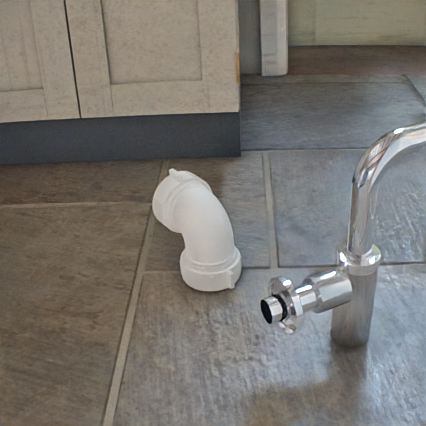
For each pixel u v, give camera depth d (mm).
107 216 1105
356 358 772
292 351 791
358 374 747
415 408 692
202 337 823
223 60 1119
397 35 1915
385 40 1926
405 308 849
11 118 1191
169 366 779
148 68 1139
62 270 969
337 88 1616
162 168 1265
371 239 717
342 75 1708
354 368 757
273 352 792
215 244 874
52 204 1157
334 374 751
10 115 1188
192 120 1247
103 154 1293
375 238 1004
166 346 811
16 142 1285
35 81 1158
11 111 1184
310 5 1880
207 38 1098
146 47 1118
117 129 1263
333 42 1940
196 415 706
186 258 907
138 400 730
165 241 1028
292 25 1917
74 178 1241
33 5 1073
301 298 718
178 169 1250
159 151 1286
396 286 893
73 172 1264
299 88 1625
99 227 1075
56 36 1103
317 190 1150
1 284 943
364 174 674
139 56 1128
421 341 789
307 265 952
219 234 874
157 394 738
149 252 1002
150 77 1149
